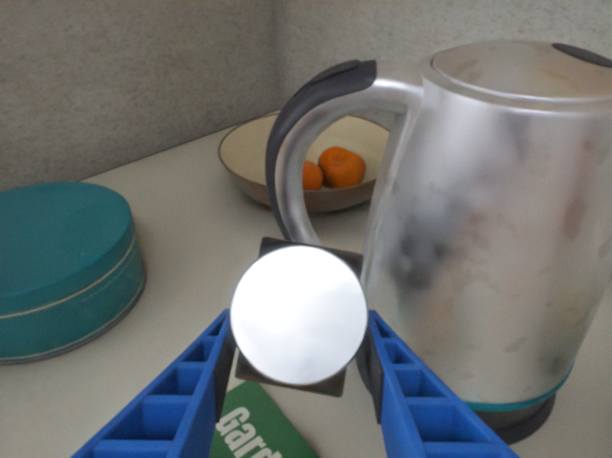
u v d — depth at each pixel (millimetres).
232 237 533
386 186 284
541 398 306
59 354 394
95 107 657
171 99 738
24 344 377
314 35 773
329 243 524
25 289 353
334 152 593
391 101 255
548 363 285
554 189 225
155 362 389
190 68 740
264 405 352
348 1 700
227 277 477
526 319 260
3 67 559
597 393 366
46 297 362
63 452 326
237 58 797
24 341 375
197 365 119
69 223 425
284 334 134
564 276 248
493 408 301
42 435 336
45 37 578
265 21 808
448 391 108
